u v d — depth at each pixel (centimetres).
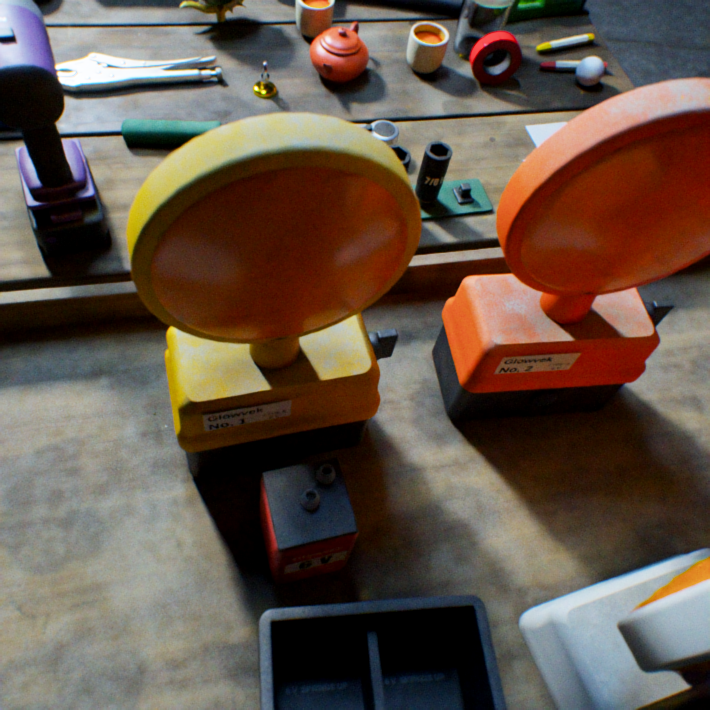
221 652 54.2
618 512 64.0
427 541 60.6
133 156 91.7
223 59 105.0
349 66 100.9
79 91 97.7
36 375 65.8
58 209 77.4
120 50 103.6
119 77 97.6
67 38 103.8
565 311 57.5
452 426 67.2
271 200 37.3
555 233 47.5
